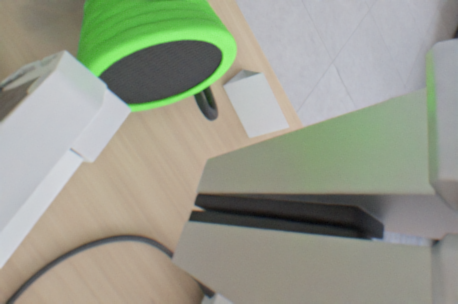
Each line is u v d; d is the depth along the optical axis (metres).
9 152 0.121
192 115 0.282
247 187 0.056
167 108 0.268
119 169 0.234
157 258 0.238
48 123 0.131
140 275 0.228
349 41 2.105
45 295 0.193
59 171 0.144
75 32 0.234
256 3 1.608
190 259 0.056
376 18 2.424
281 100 0.358
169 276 0.241
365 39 2.248
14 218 0.131
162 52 0.191
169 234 0.247
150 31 0.173
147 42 0.176
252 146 0.061
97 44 0.176
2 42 0.205
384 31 2.465
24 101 0.128
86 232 0.213
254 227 0.054
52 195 0.140
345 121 0.050
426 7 3.171
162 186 0.252
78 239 0.209
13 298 0.181
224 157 0.065
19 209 0.120
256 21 1.581
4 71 0.202
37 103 0.130
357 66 2.105
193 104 0.285
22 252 0.190
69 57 0.153
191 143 0.275
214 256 0.053
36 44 0.216
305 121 1.662
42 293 0.192
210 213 0.060
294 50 1.723
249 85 0.303
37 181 0.125
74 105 0.139
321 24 1.938
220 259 0.052
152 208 0.243
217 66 0.228
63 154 0.133
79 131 0.138
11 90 0.171
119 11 0.185
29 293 0.188
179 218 0.255
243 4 1.548
